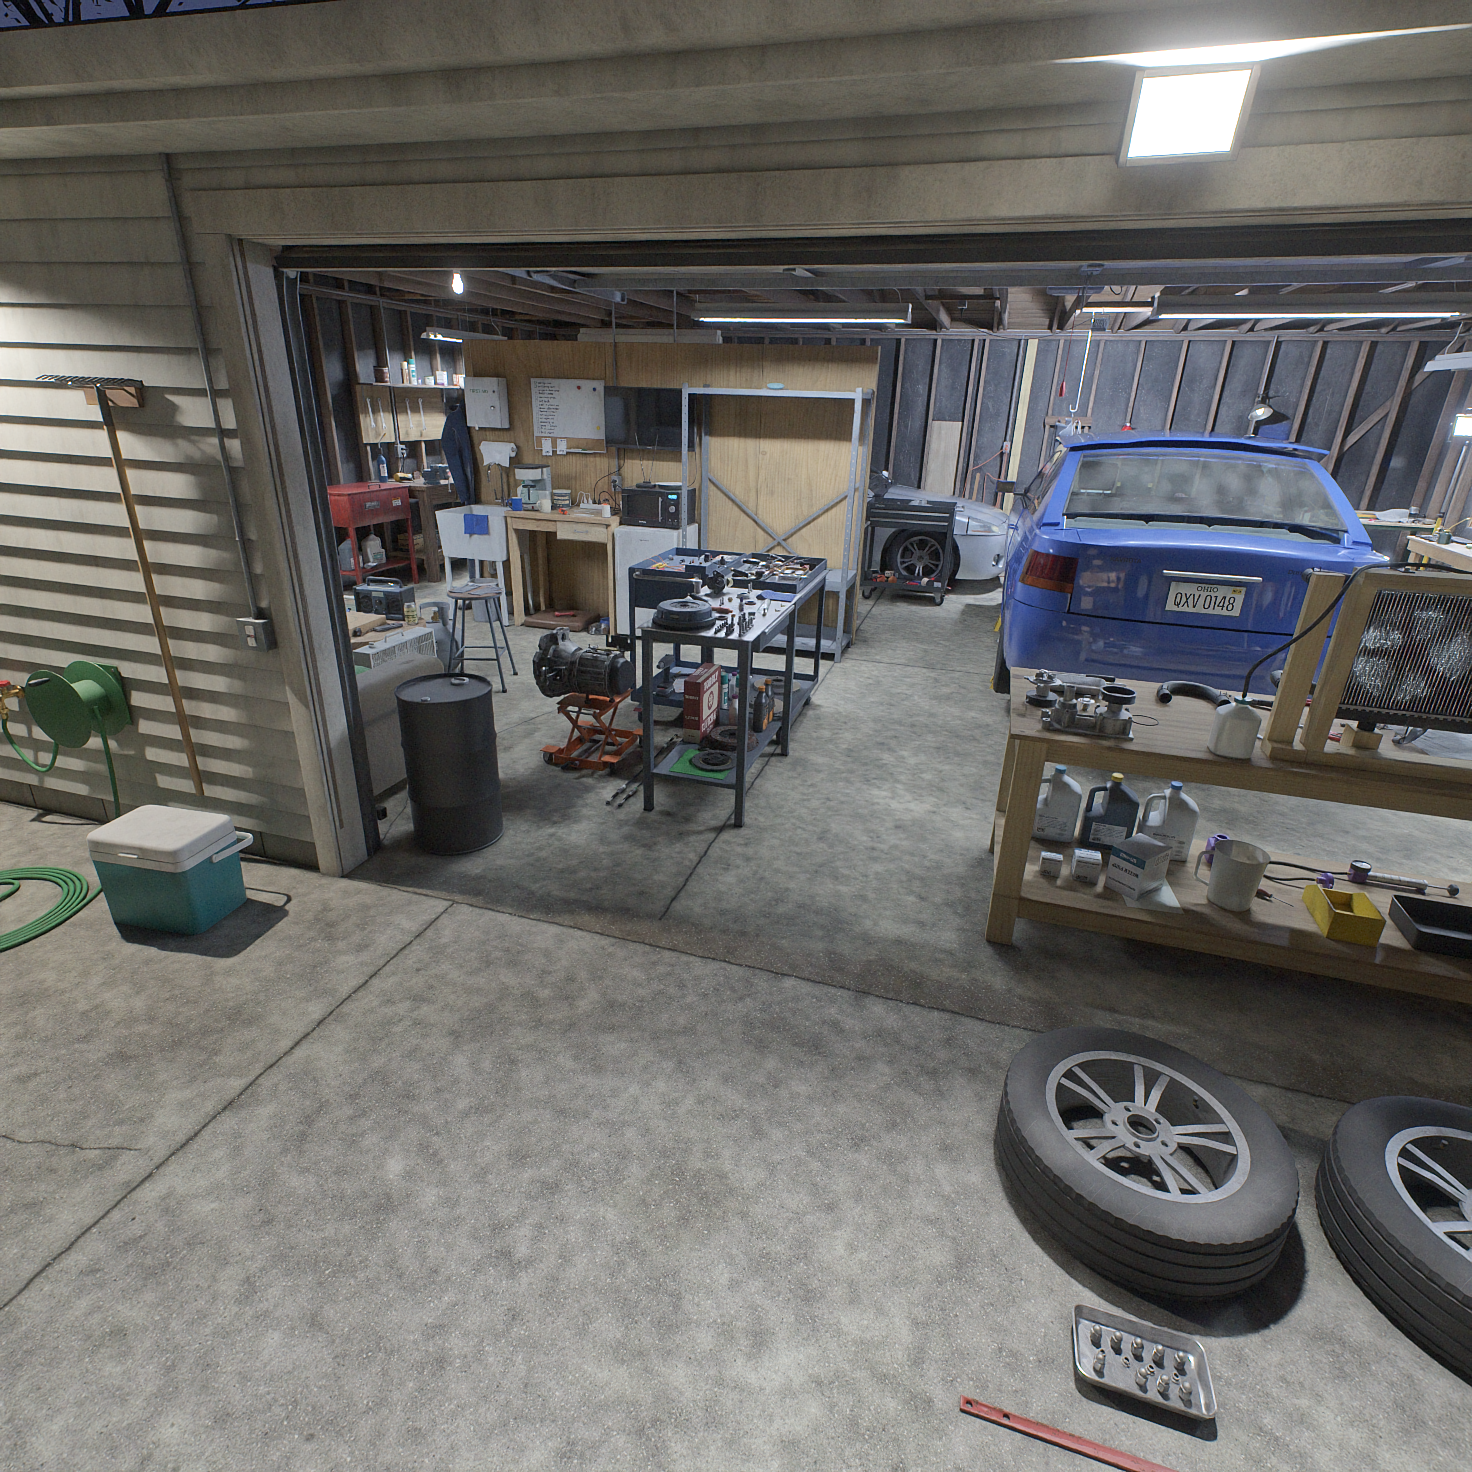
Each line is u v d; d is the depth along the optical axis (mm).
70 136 2216
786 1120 2175
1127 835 3111
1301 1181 2060
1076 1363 1616
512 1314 1705
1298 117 1633
